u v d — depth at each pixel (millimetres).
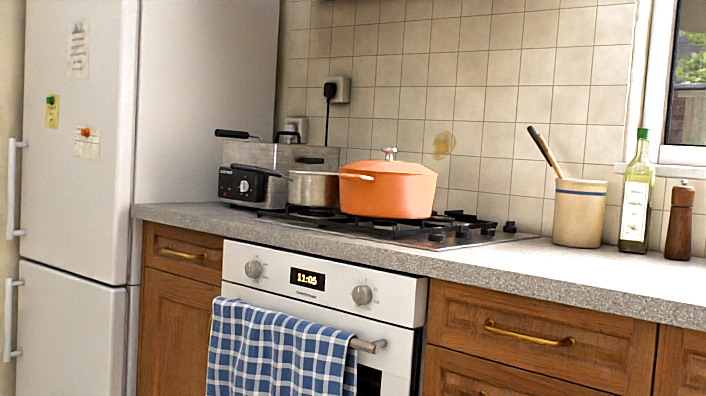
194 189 2251
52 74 2263
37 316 2358
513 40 1931
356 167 1624
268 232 1684
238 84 2348
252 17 2366
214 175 2307
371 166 1614
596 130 1788
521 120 1920
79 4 2149
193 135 2227
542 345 1290
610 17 1760
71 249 2206
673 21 1766
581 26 1808
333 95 2288
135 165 2083
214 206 2130
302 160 2051
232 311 1666
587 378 1229
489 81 1981
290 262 1635
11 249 2452
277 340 1563
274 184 1998
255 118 2420
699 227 1637
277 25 2457
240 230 1748
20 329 2439
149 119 2099
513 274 1273
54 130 2261
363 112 2275
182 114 2188
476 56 2006
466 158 2033
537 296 1243
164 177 2159
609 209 1770
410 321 1419
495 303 1342
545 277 1234
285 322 1555
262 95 2435
